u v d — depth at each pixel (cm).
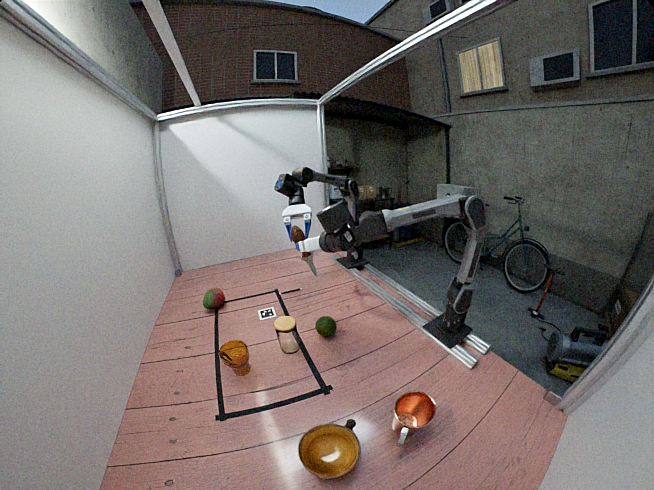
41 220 19.3
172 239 108.4
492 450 22.0
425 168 332.9
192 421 33.7
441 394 39.9
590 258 111.4
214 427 33.6
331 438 32.1
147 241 78.0
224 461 26.1
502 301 170.9
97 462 15.2
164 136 88.8
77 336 24.8
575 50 90.8
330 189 306.1
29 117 13.4
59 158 23.0
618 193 77.0
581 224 117.5
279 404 42.7
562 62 112.0
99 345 31.2
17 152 12.6
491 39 191.2
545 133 130.0
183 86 241.7
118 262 50.3
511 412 27.9
